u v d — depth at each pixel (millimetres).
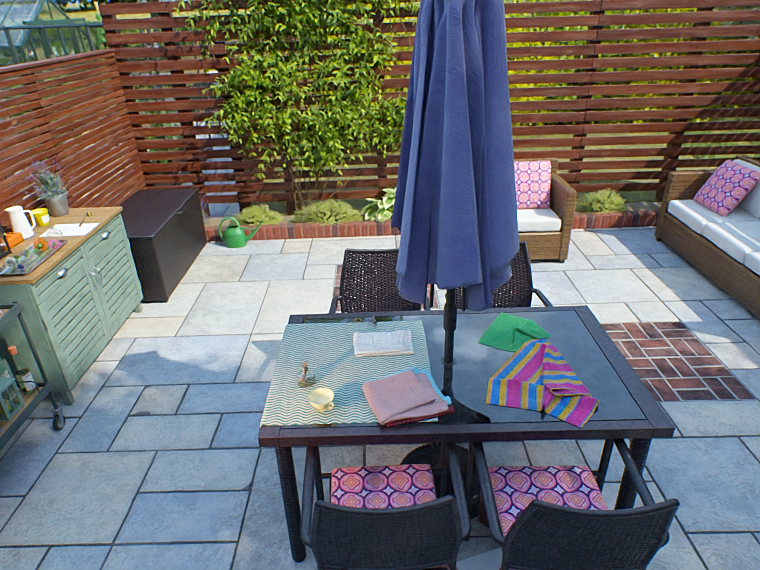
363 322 2585
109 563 2323
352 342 2436
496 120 1680
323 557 1719
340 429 1941
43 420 3163
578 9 4849
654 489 2550
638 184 5595
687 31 4927
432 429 1922
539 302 4138
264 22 4731
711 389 3168
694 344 3571
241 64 5084
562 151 5442
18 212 3328
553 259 4800
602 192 5441
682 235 4622
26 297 2915
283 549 2346
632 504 2103
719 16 4868
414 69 1769
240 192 5797
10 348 2784
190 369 3550
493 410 3078
